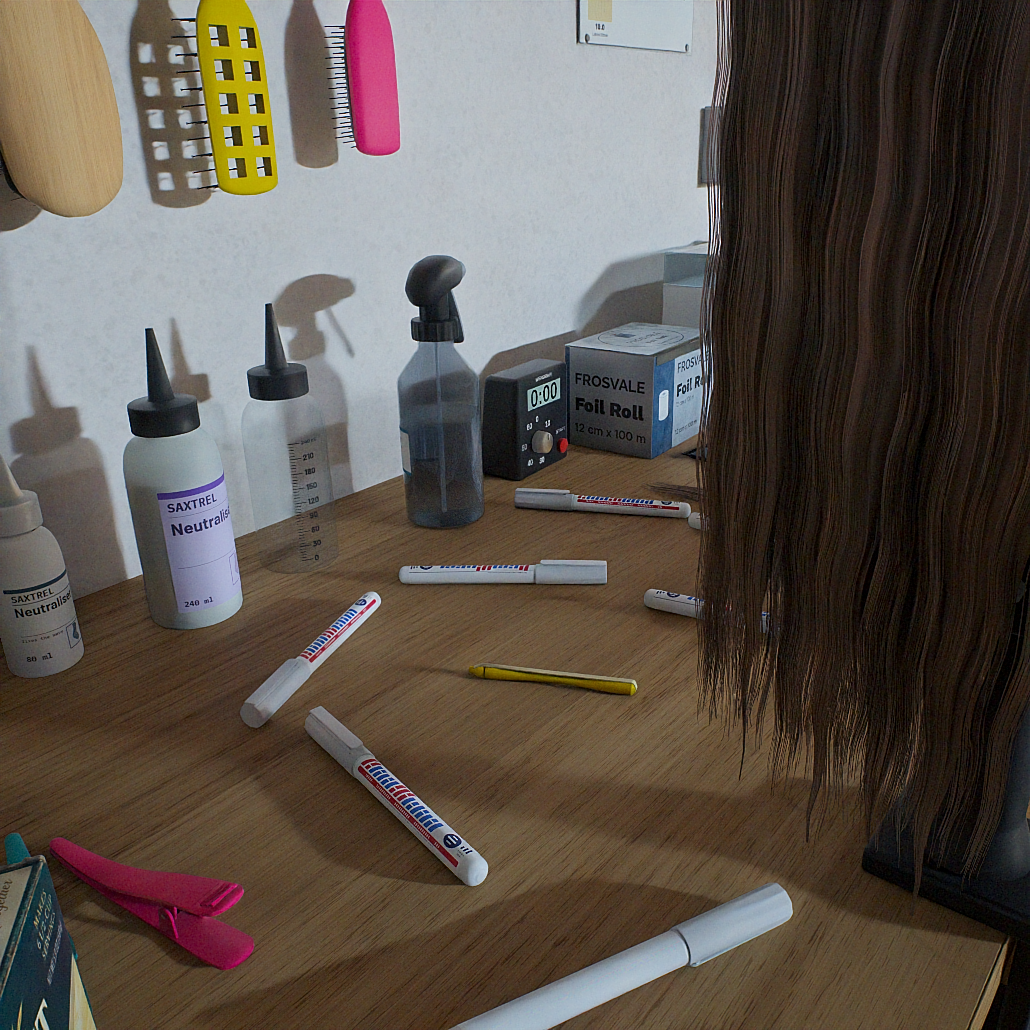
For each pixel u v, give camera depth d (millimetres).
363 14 628
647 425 838
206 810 417
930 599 256
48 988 251
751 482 306
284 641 557
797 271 263
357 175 719
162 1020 318
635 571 633
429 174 776
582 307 985
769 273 272
